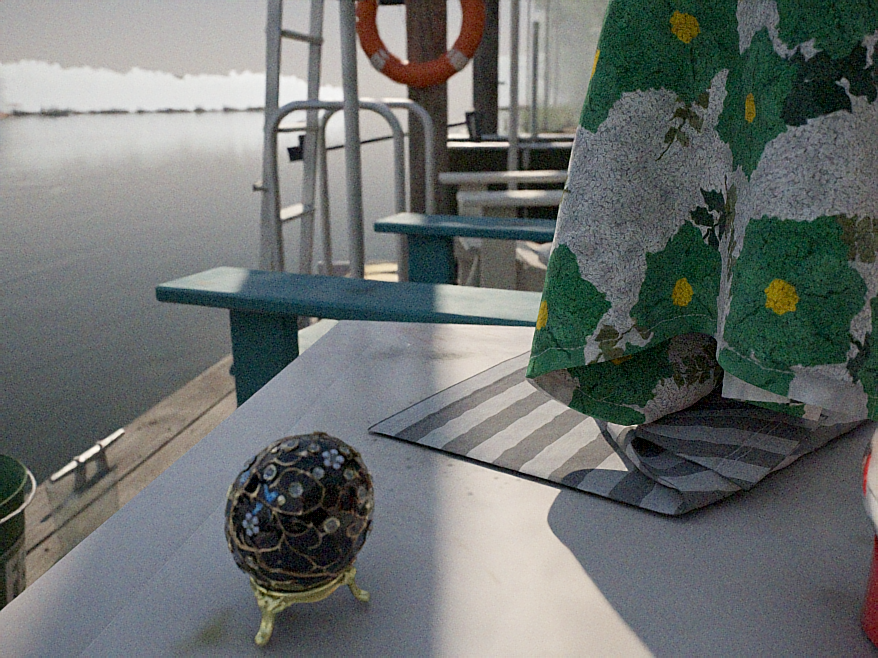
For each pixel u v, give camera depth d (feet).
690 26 1.140
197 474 1.412
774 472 1.292
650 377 1.350
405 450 1.391
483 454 1.346
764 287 1.028
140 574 1.111
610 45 1.169
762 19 1.042
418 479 1.282
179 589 0.996
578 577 1.011
